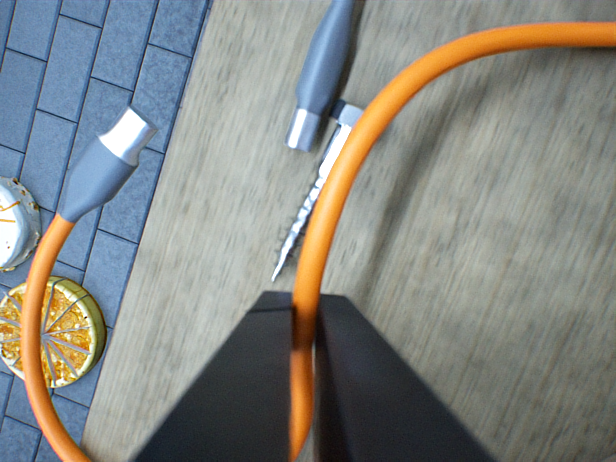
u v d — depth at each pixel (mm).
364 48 145
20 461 1220
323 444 85
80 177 149
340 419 65
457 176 146
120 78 1067
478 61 141
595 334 145
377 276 152
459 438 59
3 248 1078
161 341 165
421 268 150
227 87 152
